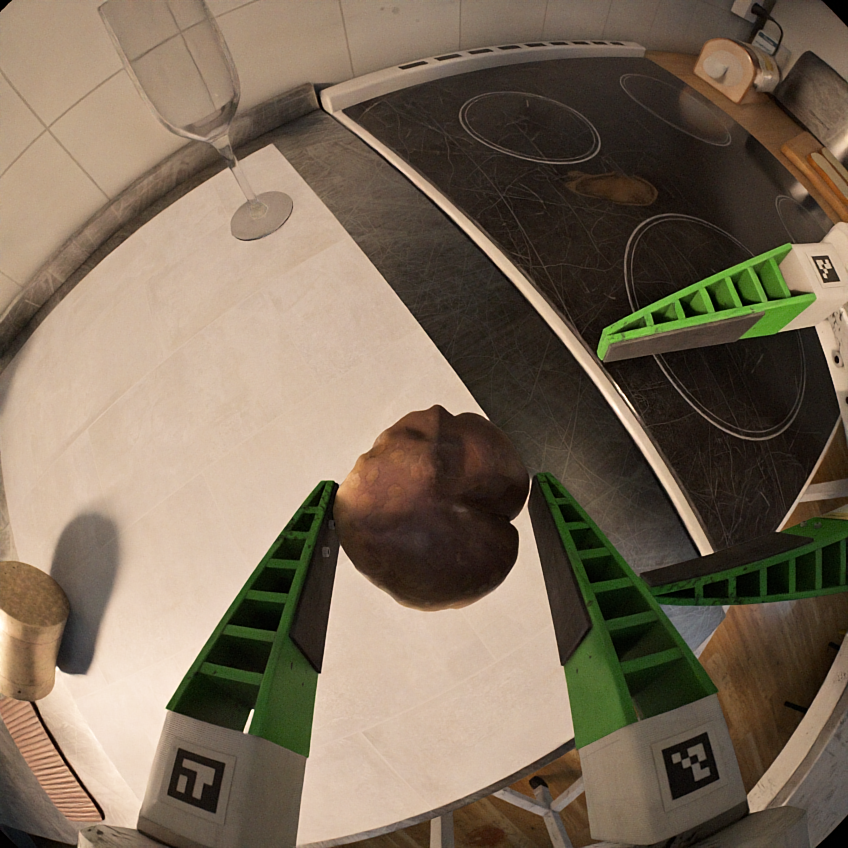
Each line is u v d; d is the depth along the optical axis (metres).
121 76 0.155
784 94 0.315
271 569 0.076
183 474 0.215
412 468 0.092
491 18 0.273
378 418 0.218
